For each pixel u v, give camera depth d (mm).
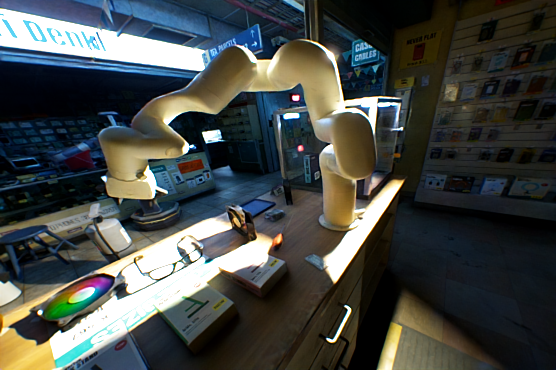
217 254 546
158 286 453
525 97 1637
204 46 2160
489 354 892
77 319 385
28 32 1616
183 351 315
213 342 324
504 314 1051
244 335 330
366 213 689
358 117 396
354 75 4705
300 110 782
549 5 1393
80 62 1916
